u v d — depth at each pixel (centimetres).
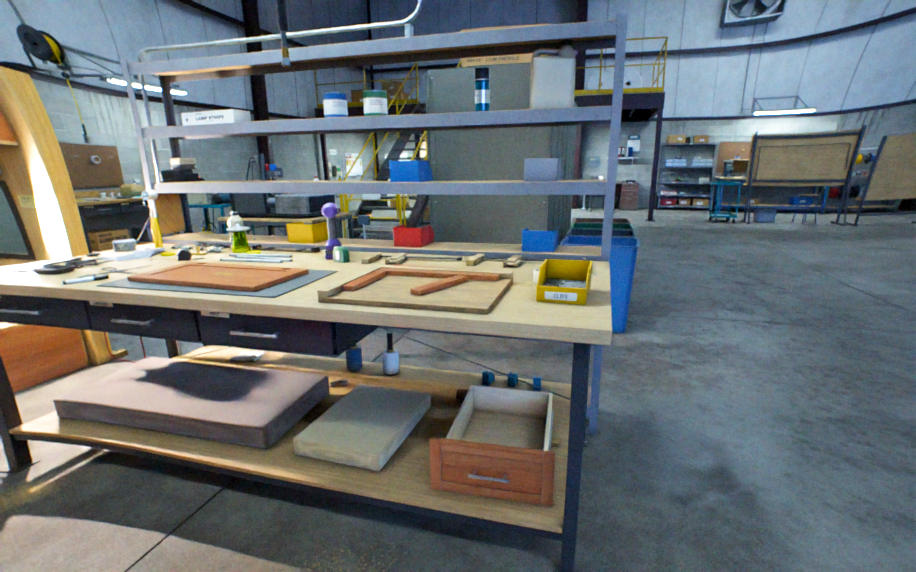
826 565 154.8
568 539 142.9
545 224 348.9
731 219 1062.1
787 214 1157.4
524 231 213.5
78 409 204.7
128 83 245.7
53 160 282.6
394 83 1161.1
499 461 152.6
